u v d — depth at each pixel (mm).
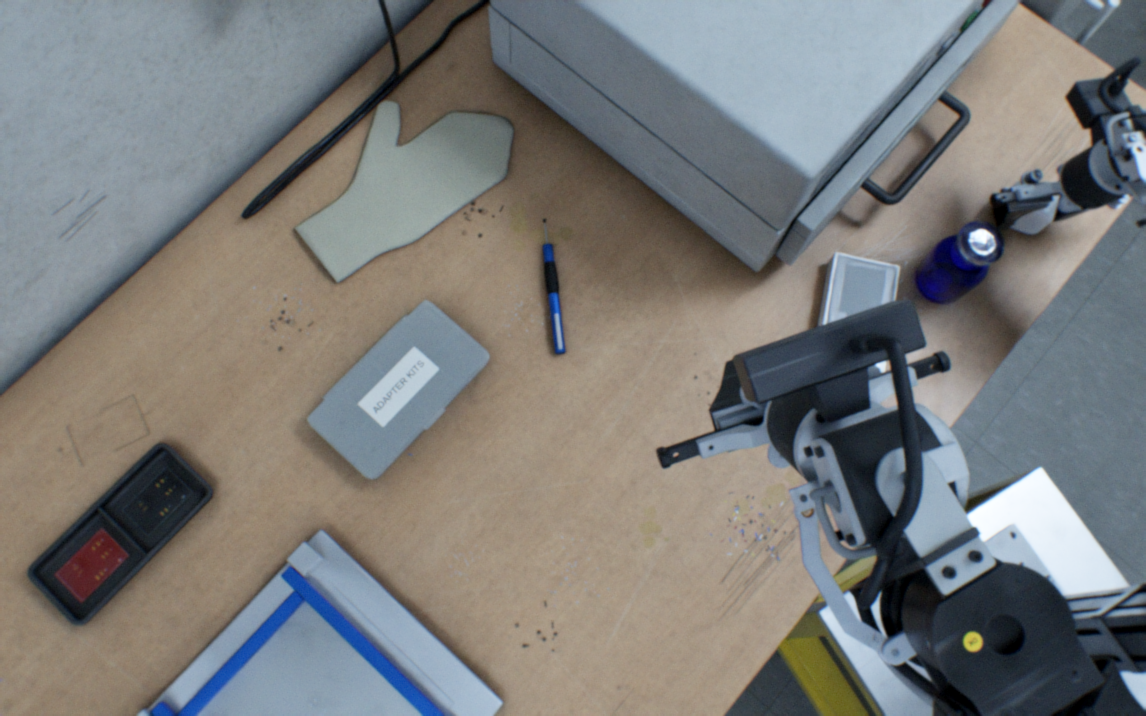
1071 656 456
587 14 924
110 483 1015
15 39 767
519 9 1009
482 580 993
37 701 954
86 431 1031
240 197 1110
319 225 1092
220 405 1041
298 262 1089
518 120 1143
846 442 484
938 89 1022
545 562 999
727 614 987
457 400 1046
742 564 1001
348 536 1003
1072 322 1932
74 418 1034
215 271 1084
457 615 983
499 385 1052
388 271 1087
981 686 454
